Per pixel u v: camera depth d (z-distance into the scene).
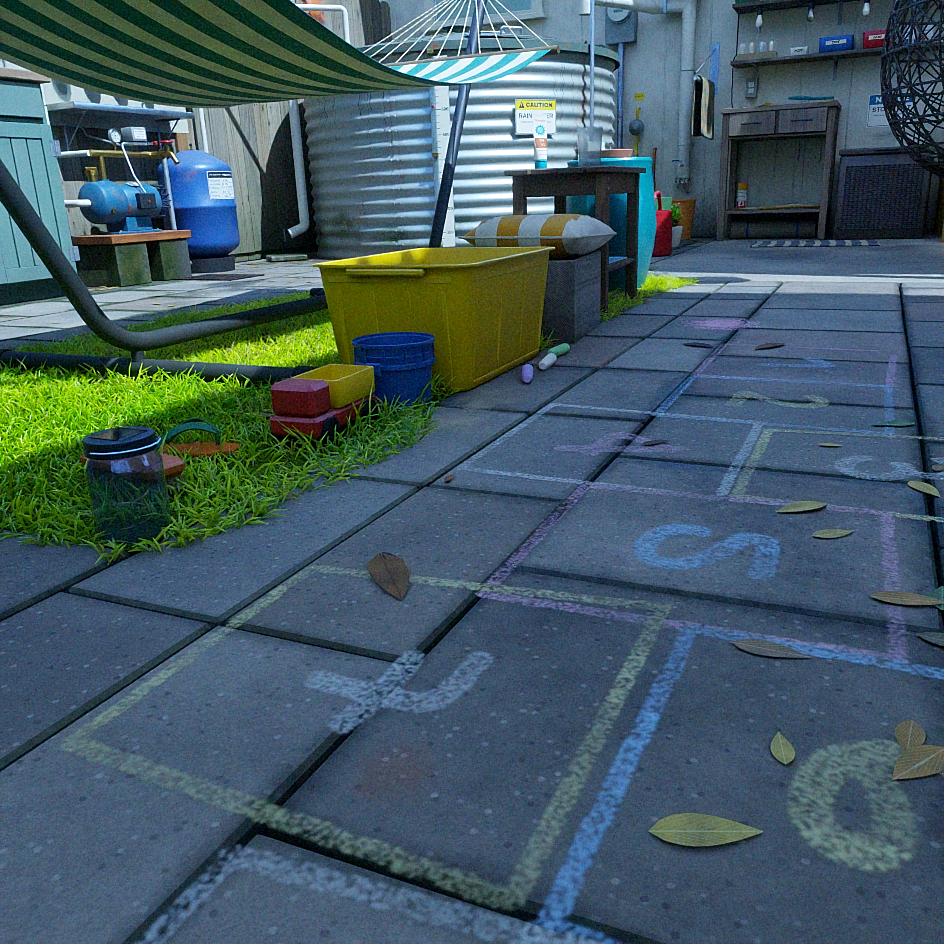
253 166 5.408
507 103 4.653
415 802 0.532
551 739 0.588
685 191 6.182
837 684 0.640
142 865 0.490
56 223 3.546
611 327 2.322
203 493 1.044
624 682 0.653
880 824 0.500
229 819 0.523
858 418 1.353
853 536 0.905
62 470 1.188
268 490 1.068
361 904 0.458
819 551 0.872
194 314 2.807
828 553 0.866
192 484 1.115
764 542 0.899
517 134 4.689
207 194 4.484
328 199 5.173
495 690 0.649
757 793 0.529
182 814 0.529
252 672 0.686
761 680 0.649
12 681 0.686
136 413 1.527
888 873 0.464
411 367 1.464
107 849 0.503
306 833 0.512
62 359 1.940
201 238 4.531
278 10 1.596
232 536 0.969
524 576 0.839
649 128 6.153
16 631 0.767
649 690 0.641
